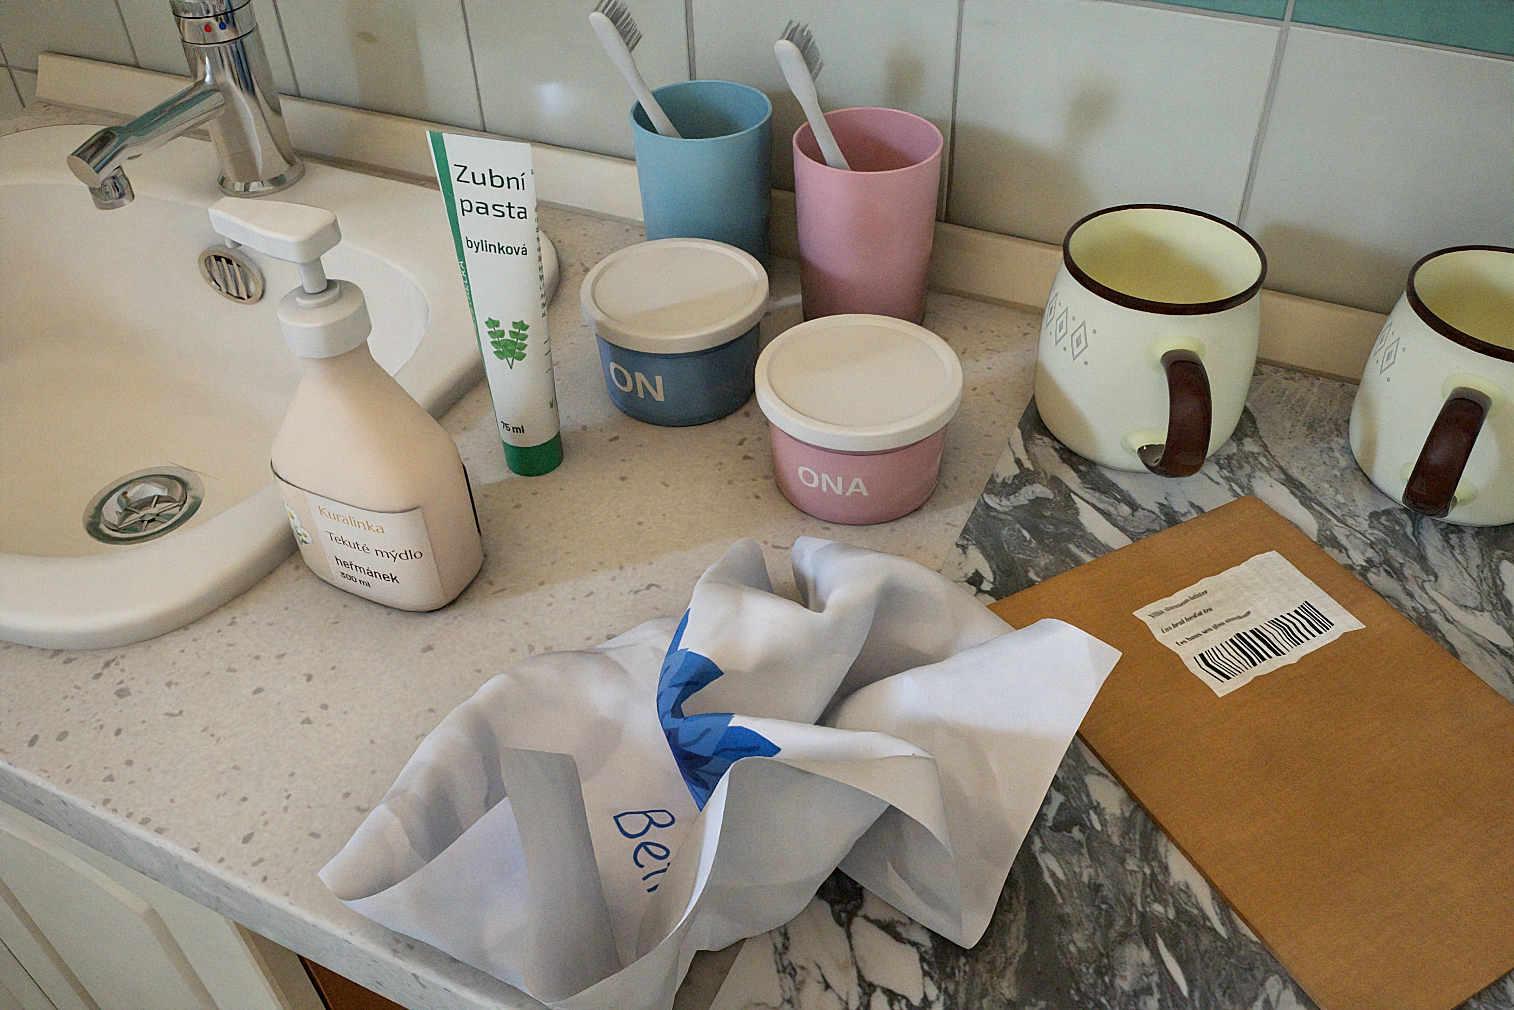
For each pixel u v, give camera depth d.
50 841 0.577
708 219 0.649
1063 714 0.403
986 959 0.403
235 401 0.838
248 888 0.433
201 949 0.561
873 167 0.660
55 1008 0.818
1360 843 0.425
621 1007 0.330
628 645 0.487
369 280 0.739
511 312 0.535
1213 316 0.520
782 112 0.697
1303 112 0.578
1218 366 0.534
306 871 0.436
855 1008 0.392
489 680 0.465
